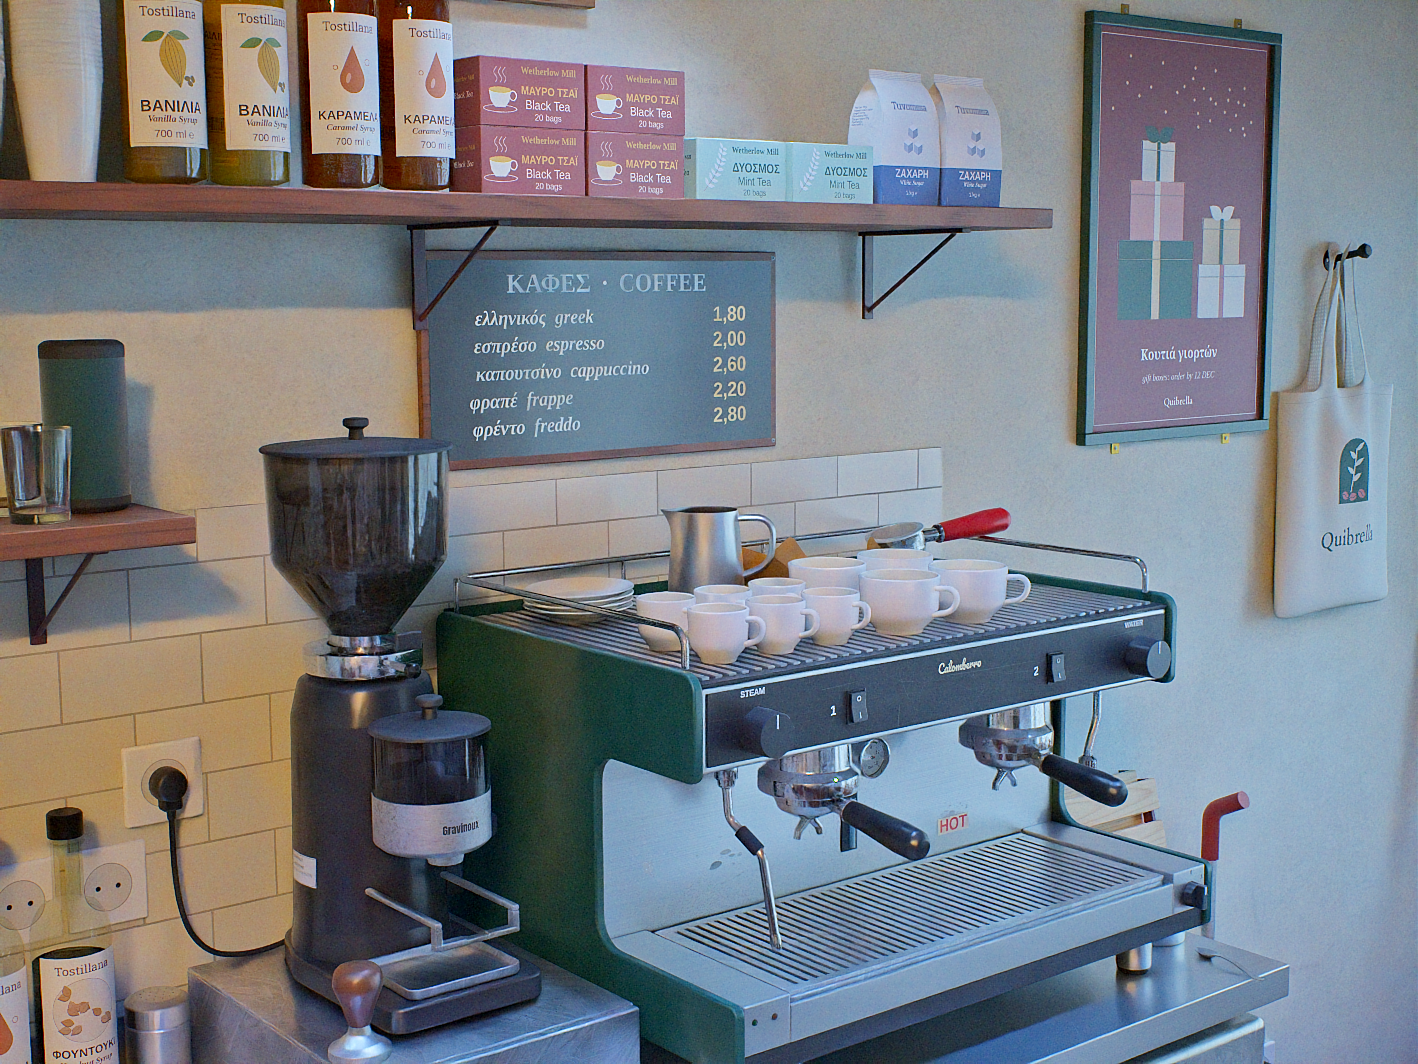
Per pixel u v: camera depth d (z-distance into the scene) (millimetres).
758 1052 1783
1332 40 3109
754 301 2383
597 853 1920
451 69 1892
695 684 1768
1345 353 3199
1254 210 3007
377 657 1848
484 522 2173
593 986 1887
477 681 2071
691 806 2004
